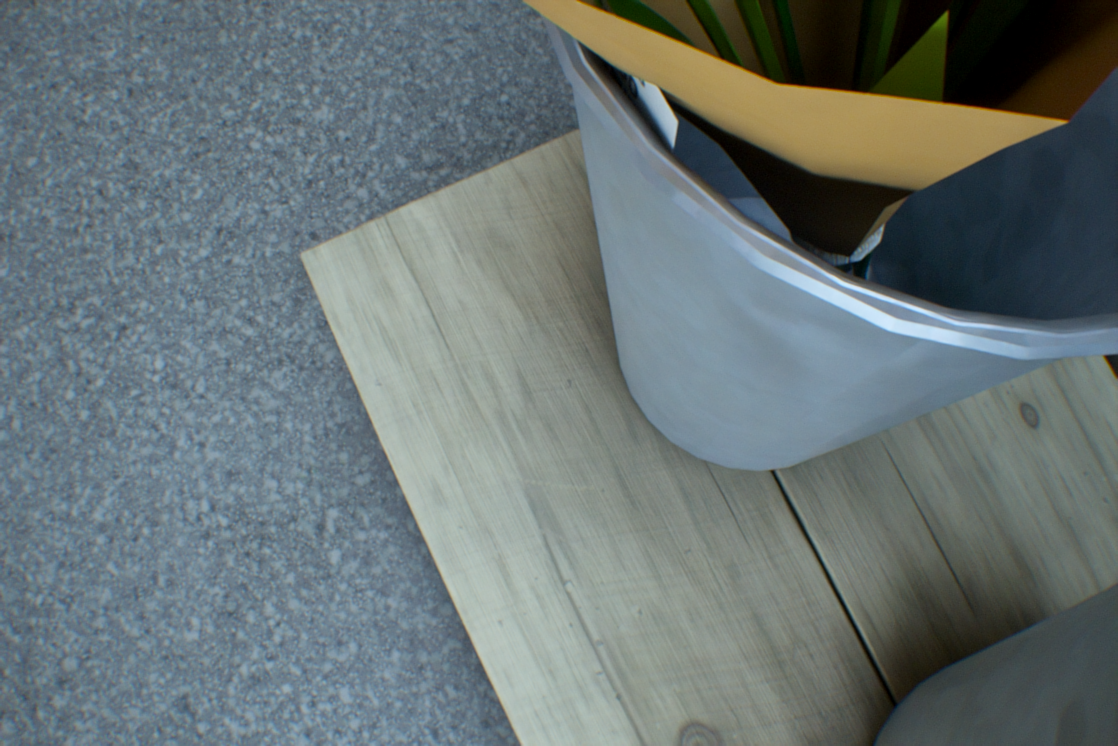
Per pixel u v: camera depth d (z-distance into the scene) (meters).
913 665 0.444
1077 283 0.300
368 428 0.787
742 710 0.440
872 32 0.165
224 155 0.859
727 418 0.356
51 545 0.759
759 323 0.240
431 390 0.484
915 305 0.185
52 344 0.809
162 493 0.772
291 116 0.869
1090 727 0.202
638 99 0.203
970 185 0.387
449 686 0.730
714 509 0.466
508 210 0.511
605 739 0.437
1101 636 0.229
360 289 0.499
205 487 0.774
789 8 0.277
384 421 0.479
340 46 0.890
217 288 0.822
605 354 0.489
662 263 0.255
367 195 0.846
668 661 0.446
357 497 0.771
